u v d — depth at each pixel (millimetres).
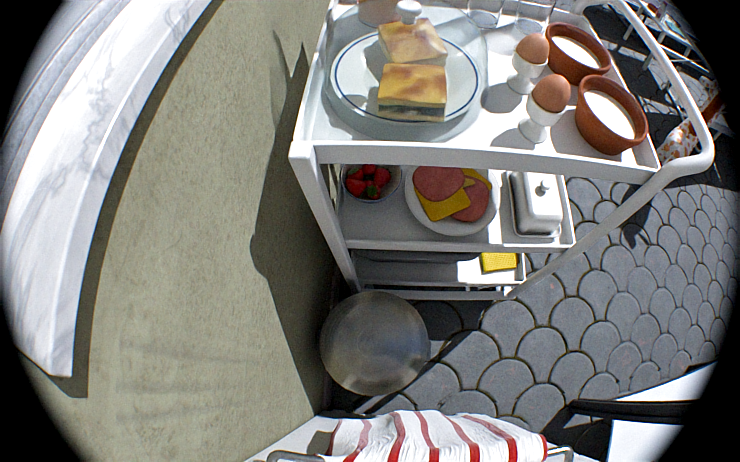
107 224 173
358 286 905
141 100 172
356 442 348
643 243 1115
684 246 1083
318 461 285
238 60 346
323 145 362
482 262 930
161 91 218
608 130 325
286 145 558
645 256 1091
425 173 693
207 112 297
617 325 996
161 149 231
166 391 223
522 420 906
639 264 1081
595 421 856
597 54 410
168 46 187
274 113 488
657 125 1375
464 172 697
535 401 928
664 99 1469
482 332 1048
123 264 189
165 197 242
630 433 630
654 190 331
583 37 418
